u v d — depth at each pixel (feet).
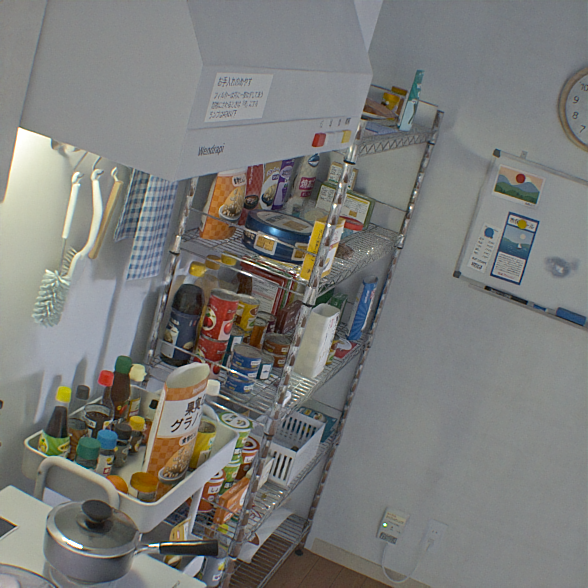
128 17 2.931
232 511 7.900
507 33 9.257
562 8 9.022
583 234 9.367
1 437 6.217
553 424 9.885
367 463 10.692
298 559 10.911
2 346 5.846
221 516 8.072
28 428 6.538
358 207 9.451
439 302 10.050
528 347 9.820
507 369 9.941
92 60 3.002
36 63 3.075
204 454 6.908
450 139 9.670
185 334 7.870
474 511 10.374
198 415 6.463
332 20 4.220
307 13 3.911
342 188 6.996
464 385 10.134
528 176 9.437
